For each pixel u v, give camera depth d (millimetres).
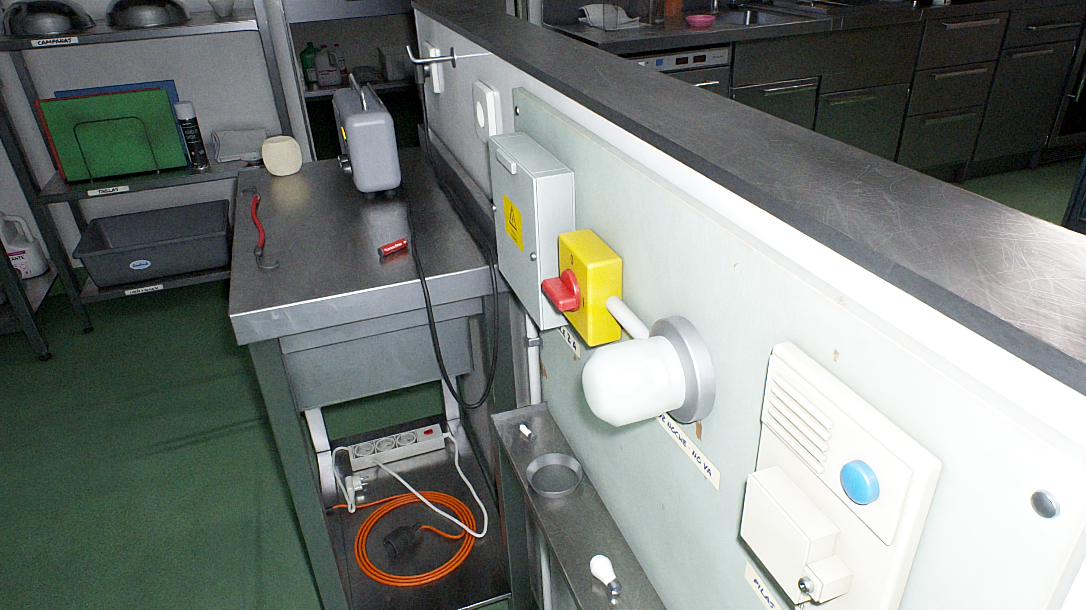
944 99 3376
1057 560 290
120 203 2946
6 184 2778
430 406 2233
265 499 1906
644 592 749
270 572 1693
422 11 1363
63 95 2587
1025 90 3527
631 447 734
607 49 2679
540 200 731
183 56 2785
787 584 425
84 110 2486
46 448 2129
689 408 548
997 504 313
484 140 1074
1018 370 303
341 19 5722
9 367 2529
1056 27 3330
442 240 1133
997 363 312
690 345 536
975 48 3301
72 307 2907
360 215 1241
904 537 355
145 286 2718
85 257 2630
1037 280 329
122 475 2011
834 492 393
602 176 663
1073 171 3803
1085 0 3366
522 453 946
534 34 1009
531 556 1443
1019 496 301
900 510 349
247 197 1343
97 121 2490
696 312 541
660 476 675
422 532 1560
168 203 3009
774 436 447
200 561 1731
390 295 1014
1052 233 373
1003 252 356
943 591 354
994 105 3502
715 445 555
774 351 428
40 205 2476
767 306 450
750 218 469
